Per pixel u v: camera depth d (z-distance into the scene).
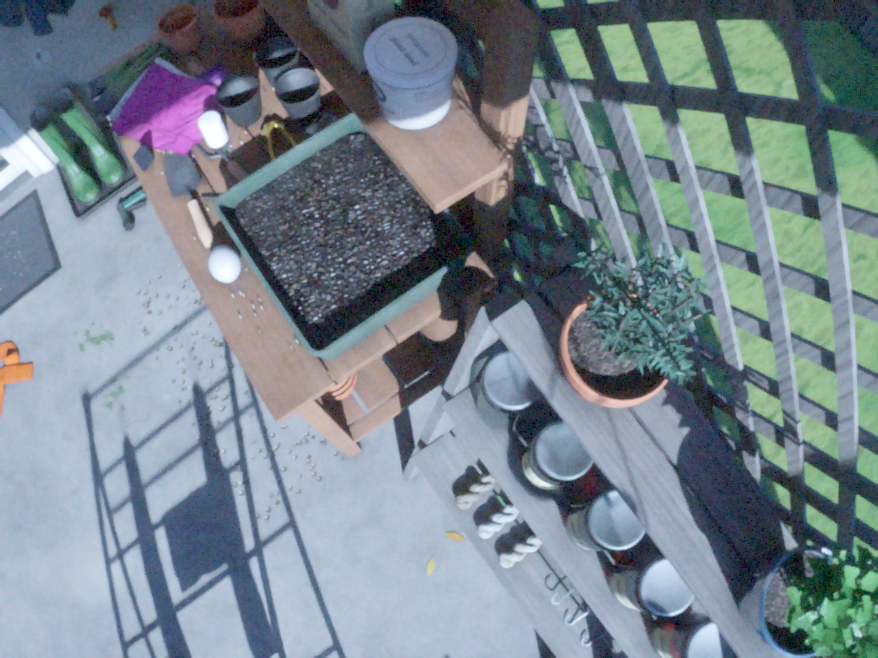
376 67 0.764
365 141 1.258
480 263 1.240
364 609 1.855
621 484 0.857
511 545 1.497
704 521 0.838
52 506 1.934
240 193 1.202
